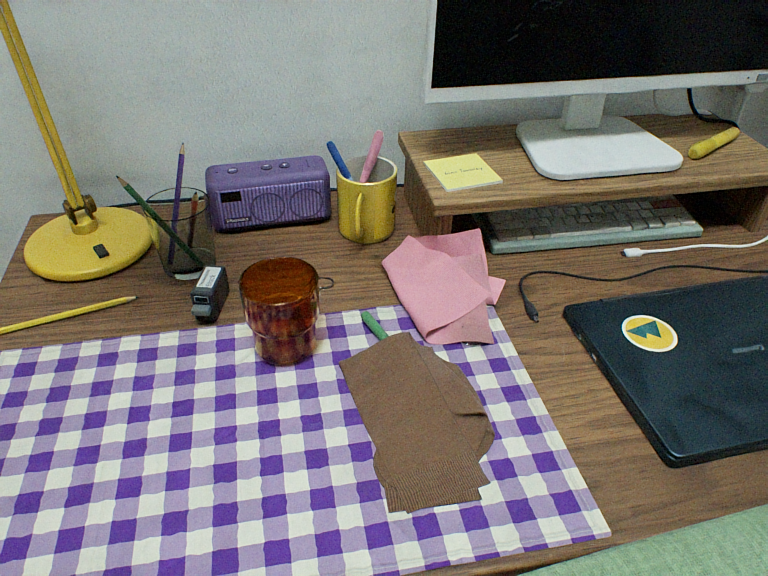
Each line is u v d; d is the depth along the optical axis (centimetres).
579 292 75.3
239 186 79.4
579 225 82.8
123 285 74.9
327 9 80.4
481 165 78.8
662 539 31.9
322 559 48.5
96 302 72.4
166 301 72.7
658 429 56.7
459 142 84.7
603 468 55.6
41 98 70.2
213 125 87.1
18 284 74.7
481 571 48.1
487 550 49.3
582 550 49.5
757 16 74.2
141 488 53.1
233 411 59.8
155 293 73.8
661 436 56.1
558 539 50.1
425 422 58.0
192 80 82.7
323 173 81.6
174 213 75.2
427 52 69.3
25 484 53.2
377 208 78.9
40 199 89.0
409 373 61.2
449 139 85.4
